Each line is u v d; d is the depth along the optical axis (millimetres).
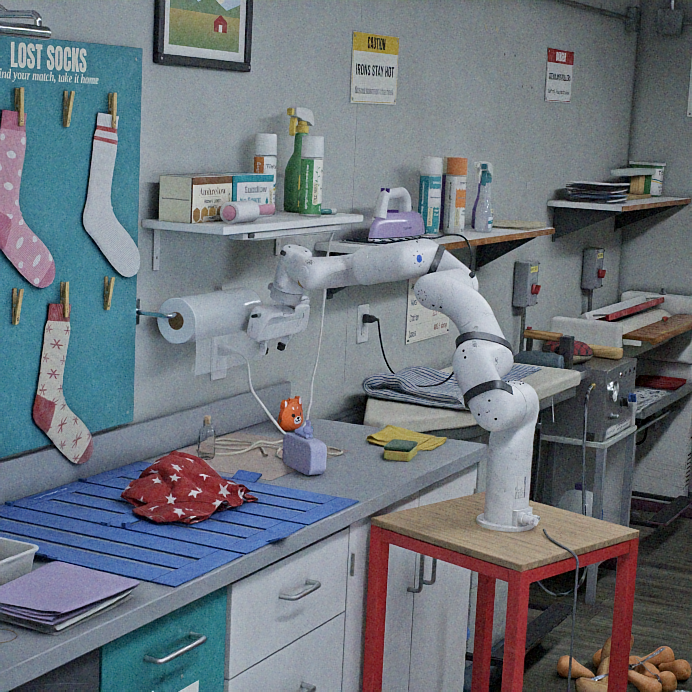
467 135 4948
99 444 3258
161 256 3422
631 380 5501
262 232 3402
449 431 4165
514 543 3054
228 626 2745
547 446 5824
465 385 3086
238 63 3590
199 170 3523
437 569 3610
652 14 6486
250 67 3641
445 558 3056
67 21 3023
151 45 3293
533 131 5502
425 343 4832
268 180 3580
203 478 3054
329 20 4009
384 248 3282
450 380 4474
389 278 3286
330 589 3098
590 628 5084
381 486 3285
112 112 3146
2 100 2851
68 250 3086
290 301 3488
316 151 3648
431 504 3331
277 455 3502
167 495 2991
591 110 6076
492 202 5217
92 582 2448
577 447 5766
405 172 4548
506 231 4837
